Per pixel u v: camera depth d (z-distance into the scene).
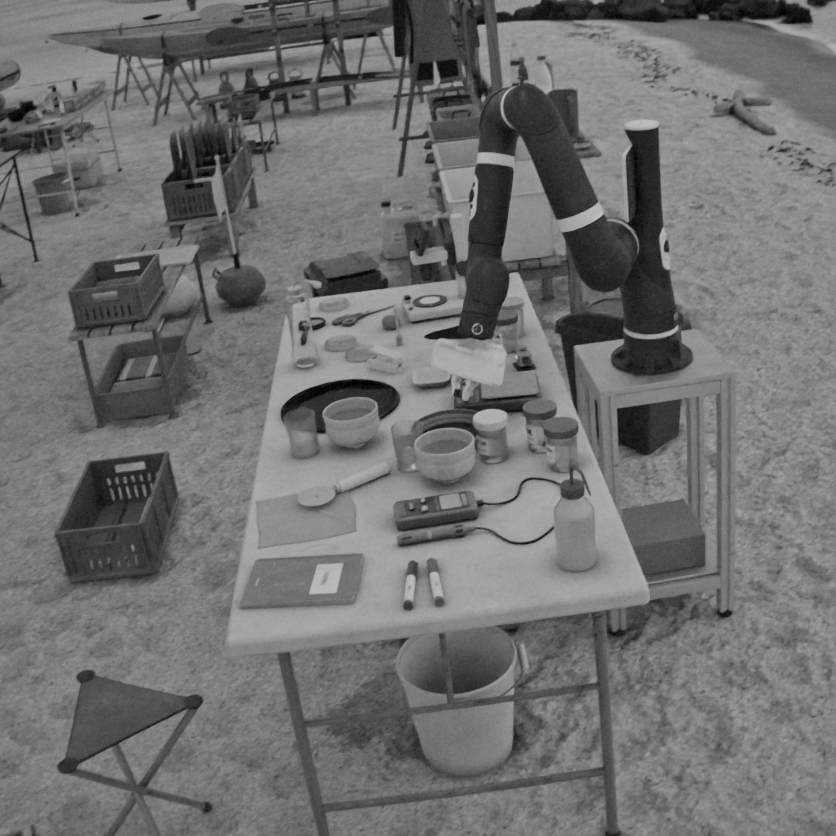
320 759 2.611
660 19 18.504
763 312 5.017
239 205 6.744
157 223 7.679
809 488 3.558
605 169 7.807
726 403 2.719
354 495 2.306
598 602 1.904
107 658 3.050
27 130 7.782
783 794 2.354
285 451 2.524
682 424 4.071
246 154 7.504
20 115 8.297
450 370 2.498
